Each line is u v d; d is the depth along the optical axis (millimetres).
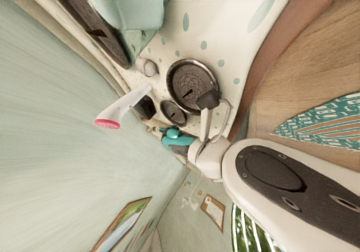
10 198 251
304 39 422
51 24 198
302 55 444
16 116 209
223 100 52
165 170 955
